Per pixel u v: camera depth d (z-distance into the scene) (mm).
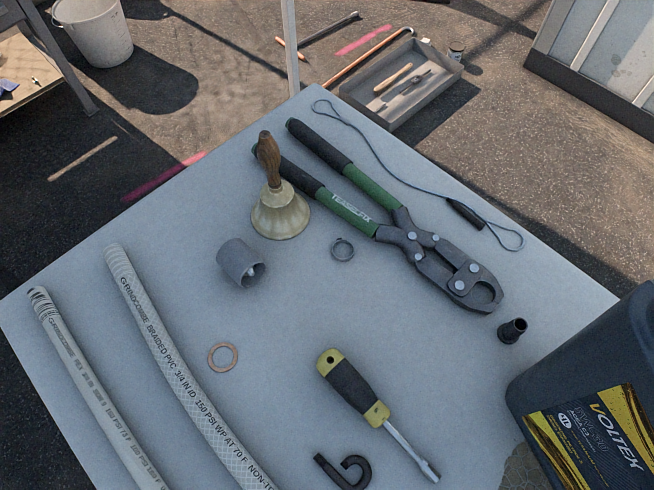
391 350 477
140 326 470
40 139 1719
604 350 281
